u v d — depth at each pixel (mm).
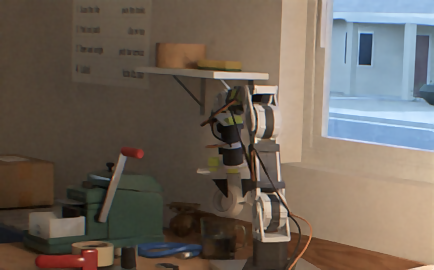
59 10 4039
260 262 2835
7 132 4417
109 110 3835
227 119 3060
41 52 4161
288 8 3142
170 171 3592
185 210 3340
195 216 3456
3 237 3445
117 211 3094
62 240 2973
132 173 3149
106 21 3801
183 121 3517
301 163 3222
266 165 2868
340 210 3019
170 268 2896
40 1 4139
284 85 3176
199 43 3423
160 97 3600
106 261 2843
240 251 3192
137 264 2930
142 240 3151
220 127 3085
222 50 3341
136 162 3735
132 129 3737
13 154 4054
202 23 3404
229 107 2983
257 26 3212
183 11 3471
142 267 2895
